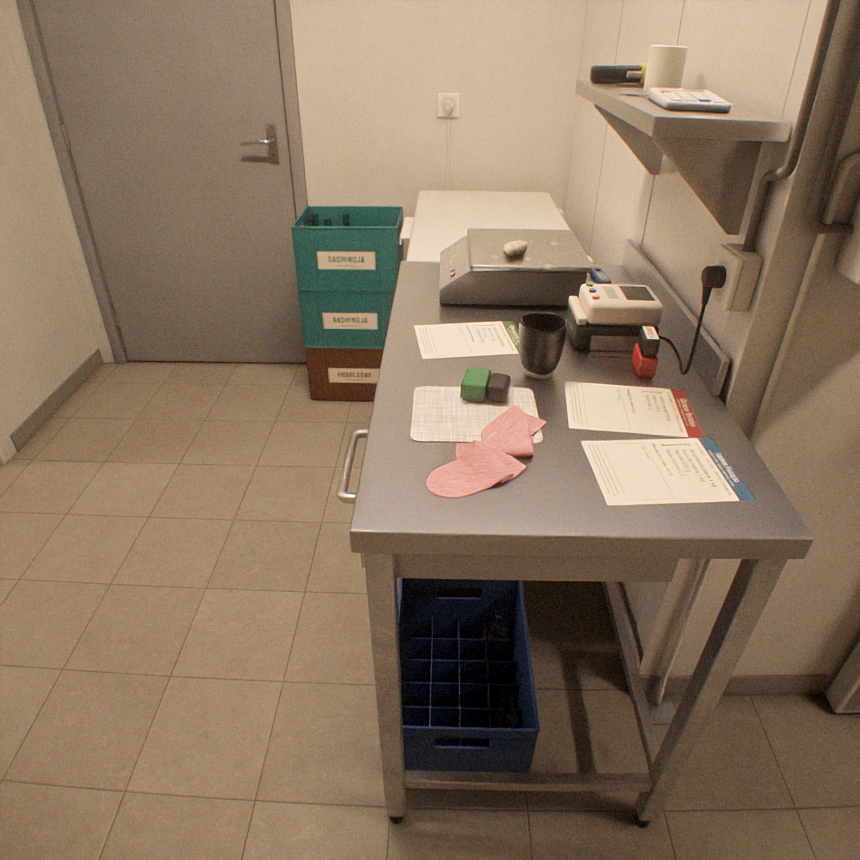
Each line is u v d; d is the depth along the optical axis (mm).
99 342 2944
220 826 1268
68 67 2275
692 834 1254
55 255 2599
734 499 829
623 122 1324
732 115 870
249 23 2189
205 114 2368
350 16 2170
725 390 1056
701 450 923
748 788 1331
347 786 1345
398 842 1249
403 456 910
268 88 2312
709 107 890
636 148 1353
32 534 1998
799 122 793
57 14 2173
